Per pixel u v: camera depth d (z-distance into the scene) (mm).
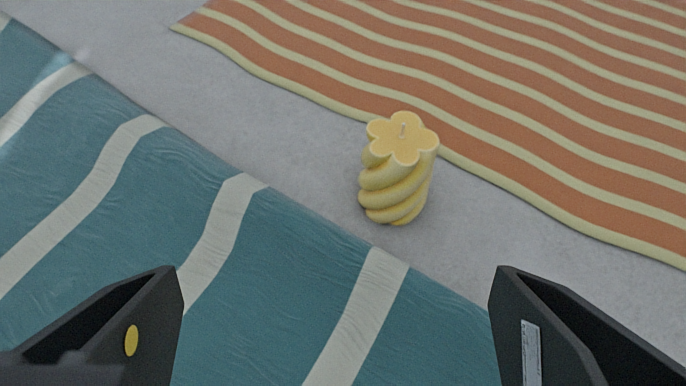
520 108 581
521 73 619
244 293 434
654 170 524
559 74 618
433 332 382
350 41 659
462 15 695
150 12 704
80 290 438
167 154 488
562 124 565
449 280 450
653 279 450
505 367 109
